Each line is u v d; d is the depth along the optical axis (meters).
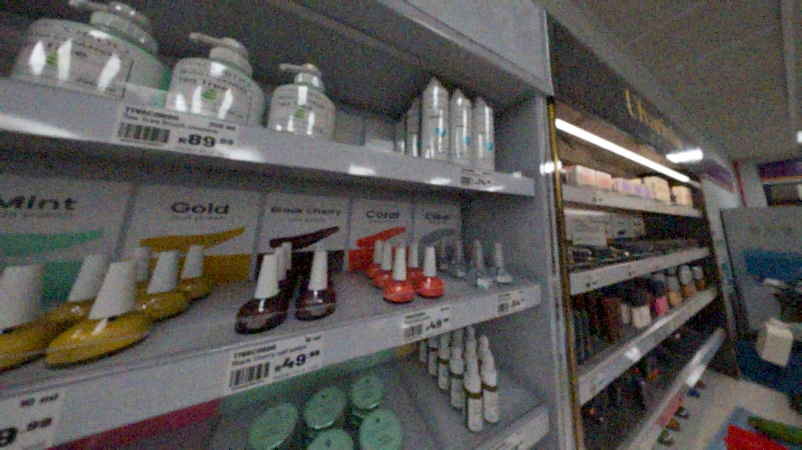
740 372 1.556
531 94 0.308
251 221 0.265
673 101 1.727
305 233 0.292
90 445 0.189
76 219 0.201
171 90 0.141
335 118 0.204
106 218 0.209
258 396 0.247
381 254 0.289
